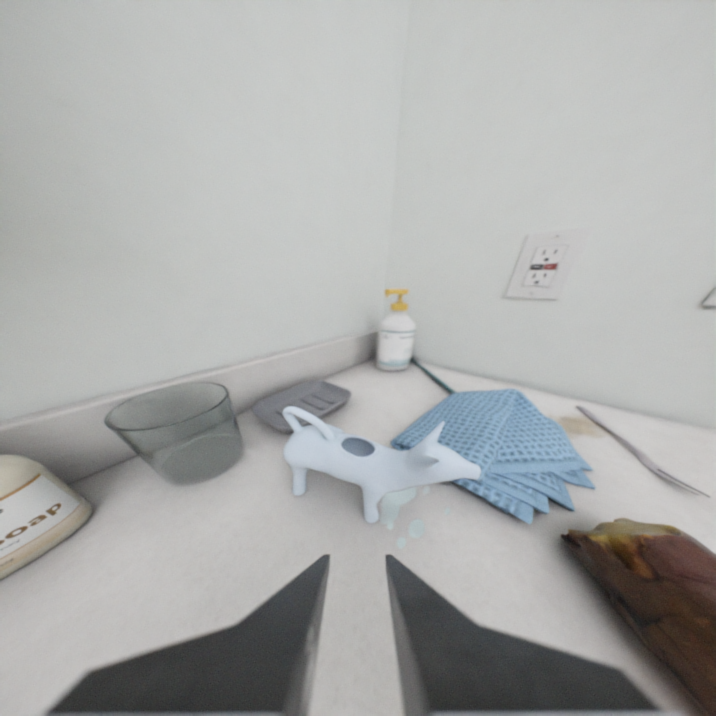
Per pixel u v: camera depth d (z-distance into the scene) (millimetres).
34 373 169
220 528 160
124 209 173
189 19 164
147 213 183
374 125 318
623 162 248
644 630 105
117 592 127
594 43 228
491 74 276
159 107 168
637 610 110
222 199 217
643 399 321
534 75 258
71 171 150
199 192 202
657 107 223
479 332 414
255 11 188
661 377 301
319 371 390
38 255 152
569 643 111
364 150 321
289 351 332
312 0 214
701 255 244
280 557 144
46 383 175
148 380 224
